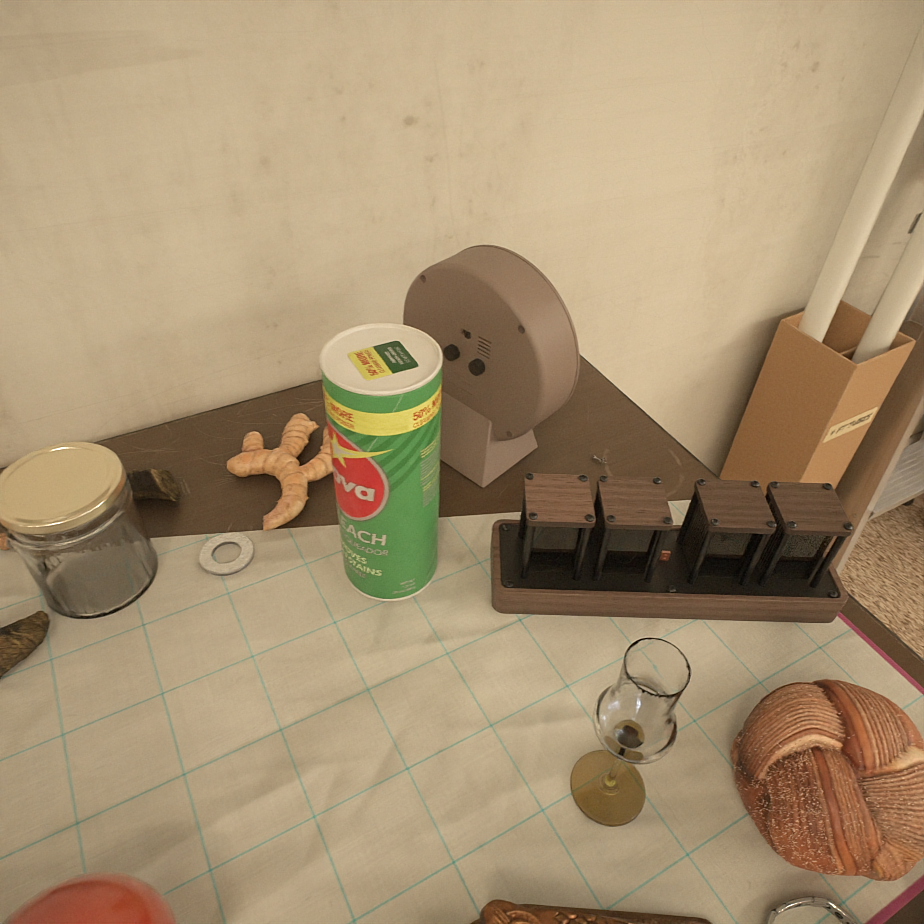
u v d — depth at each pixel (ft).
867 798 1.146
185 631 1.528
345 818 1.264
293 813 1.267
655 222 2.712
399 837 1.245
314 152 1.921
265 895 1.172
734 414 3.915
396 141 2.015
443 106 2.019
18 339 1.844
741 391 3.800
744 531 1.452
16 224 1.683
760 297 3.353
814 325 3.294
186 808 1.266
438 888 1.189
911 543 5.090
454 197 2.218
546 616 1.593
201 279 1.984
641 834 1.264
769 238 3.113
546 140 2.254
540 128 2.217
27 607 1.556
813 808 1.156
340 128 1.916
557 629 1.569
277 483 1.861
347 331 1.339
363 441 1.285
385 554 1.491
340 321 2.292
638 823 1.278
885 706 1.222
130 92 1.633
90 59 1.560
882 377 3.290
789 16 2.423
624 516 1.455
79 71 1.563
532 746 1.374
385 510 1.401
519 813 1.282
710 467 4.160
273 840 1.233
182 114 1.712
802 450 3.467
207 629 1.534
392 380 1.243
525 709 1.429
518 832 1.259
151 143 1.718
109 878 0.957
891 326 3.207
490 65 2.013
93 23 1.524
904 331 3.454
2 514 1.348
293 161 1.909
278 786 1.300
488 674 1.482
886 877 1.149
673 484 1.919
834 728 1.196
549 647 1.535
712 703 1.455
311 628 1.546
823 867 1.159
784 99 2.648
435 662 1.498
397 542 1.471
